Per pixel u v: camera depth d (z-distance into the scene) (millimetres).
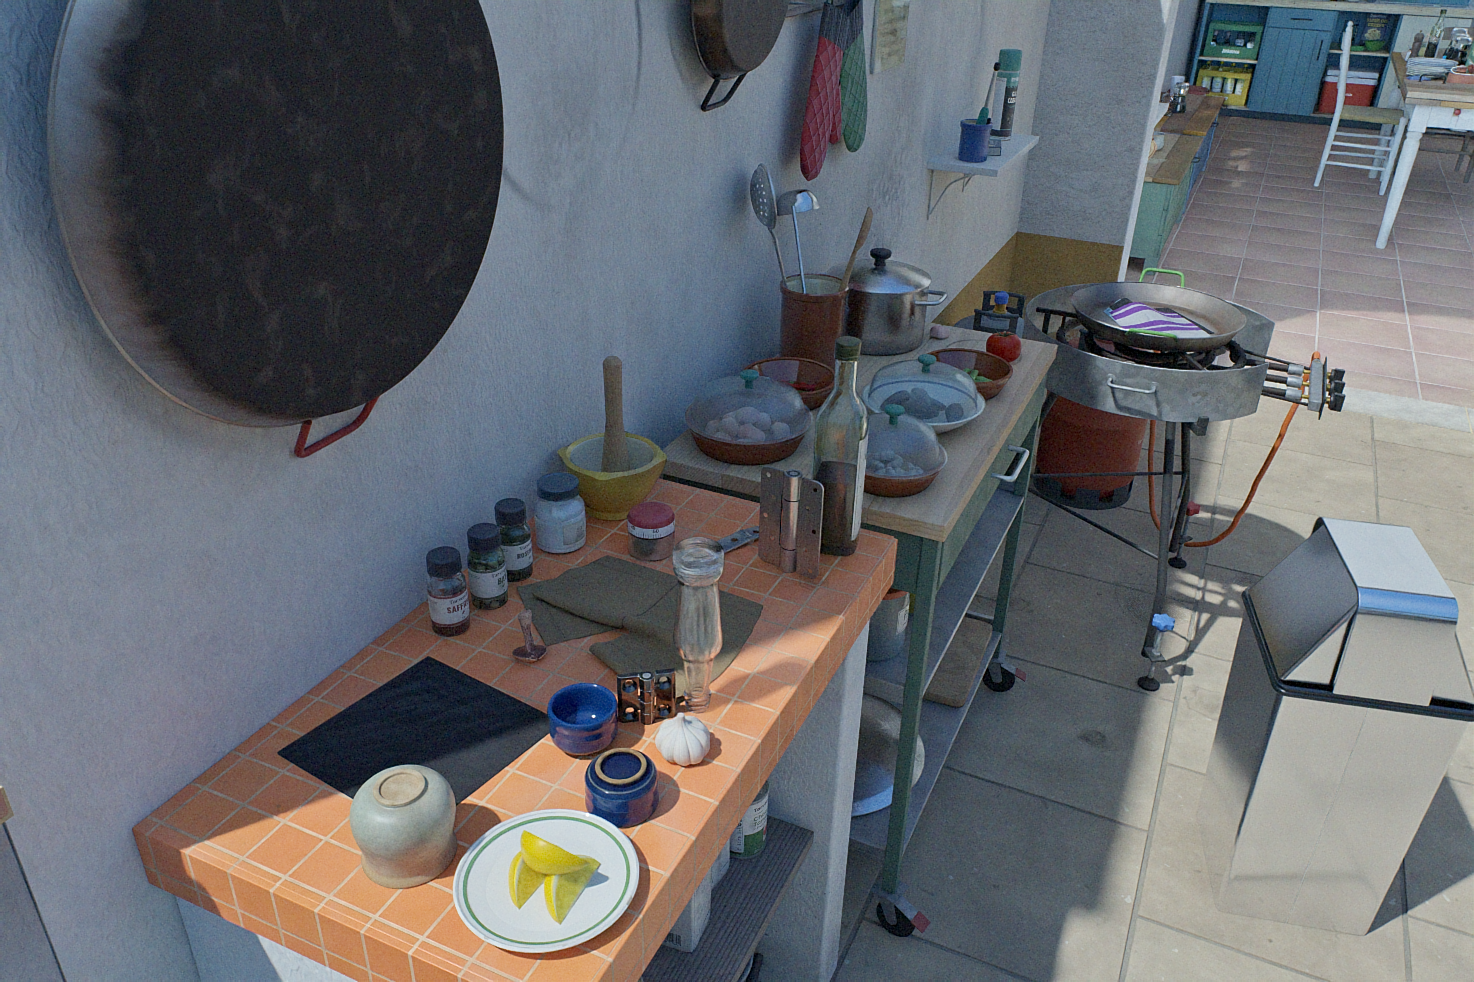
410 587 1353
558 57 1388
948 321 3617
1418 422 4035
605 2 1454
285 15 888
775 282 2198
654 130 1640
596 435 1607
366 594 1282
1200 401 2379
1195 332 2549
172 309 867
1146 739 2497
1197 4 9111
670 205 1736
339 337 1042
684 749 1123
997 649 2565
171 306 865
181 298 872
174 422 992
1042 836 2234
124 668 1002
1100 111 4024
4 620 889
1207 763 2435
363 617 1286
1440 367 4508
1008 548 2442
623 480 1510
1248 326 2710
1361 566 1803
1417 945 2031
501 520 1383
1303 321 4947
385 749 1147
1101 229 4195
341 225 1005
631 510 1472
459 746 1154
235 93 865
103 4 781
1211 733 2522
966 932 2026
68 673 952
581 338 1584
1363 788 1885
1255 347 2696
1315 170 7615
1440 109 5617
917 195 2968
